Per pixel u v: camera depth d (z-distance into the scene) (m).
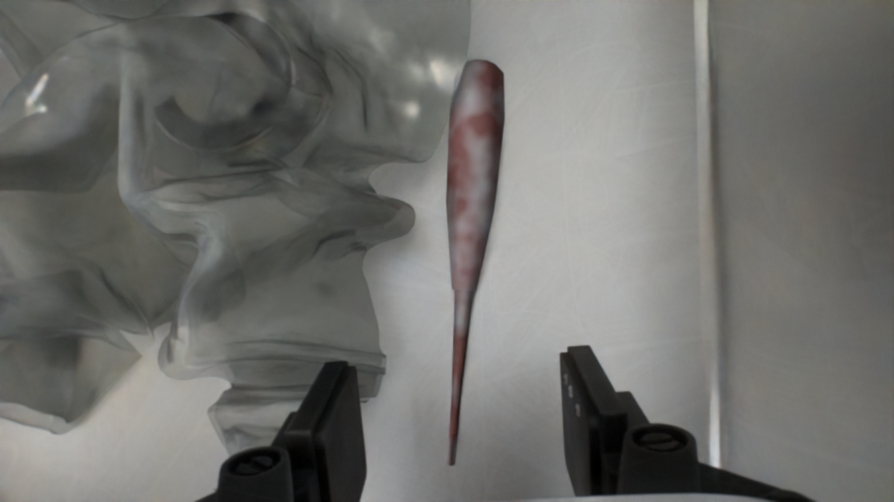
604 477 0.120
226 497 0.106
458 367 0.238
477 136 0.240
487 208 0.241
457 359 0.239
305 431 0.122
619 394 0.146
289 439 0.122
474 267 0.240
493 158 0.242
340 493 0.134
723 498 0.084
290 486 0.108
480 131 0.240
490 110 0.241
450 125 0.247
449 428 0.238
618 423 0.120
